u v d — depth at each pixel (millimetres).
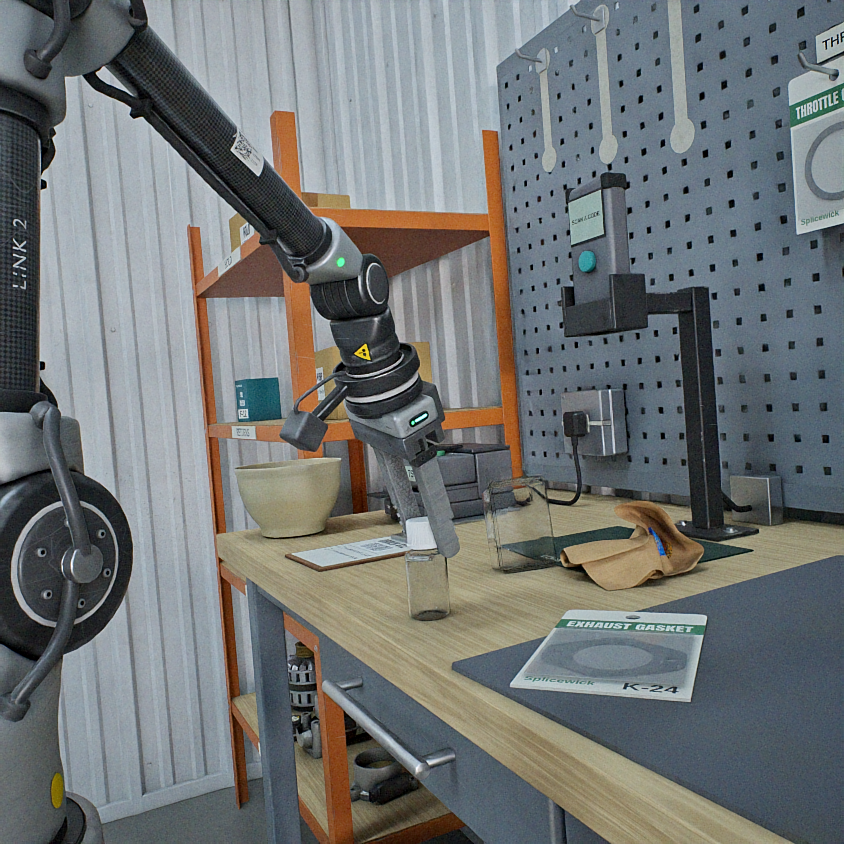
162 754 2213
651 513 789
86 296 2119
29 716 286
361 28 2122
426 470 630
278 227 508
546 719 461
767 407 1049
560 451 1393
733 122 1003
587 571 764
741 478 1003
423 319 1951
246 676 2326
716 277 1047
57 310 2100
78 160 2113
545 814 509
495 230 1533
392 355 605
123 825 2118
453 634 635
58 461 301
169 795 2209
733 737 413
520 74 1406
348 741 1832
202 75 2272
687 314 946
